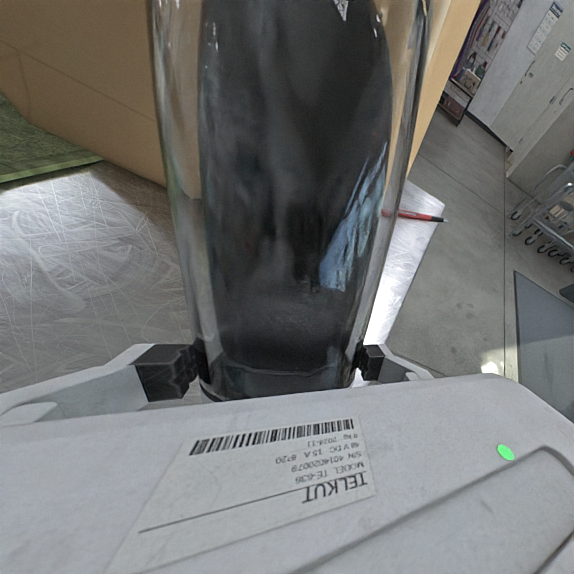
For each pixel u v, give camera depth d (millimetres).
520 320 1753
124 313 142
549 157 3530
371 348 109
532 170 3732
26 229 141
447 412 63
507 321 1671
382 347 113
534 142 3537
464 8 115
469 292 1634
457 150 3400
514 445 57
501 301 1776
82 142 173
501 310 1710
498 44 4269
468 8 127
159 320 148
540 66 3747
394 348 1094
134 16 107
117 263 153
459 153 3367
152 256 165
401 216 350
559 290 2420
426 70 103
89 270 145
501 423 64
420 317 1280
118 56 122
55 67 133
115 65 126
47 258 138
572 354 1859
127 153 174
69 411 51
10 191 147
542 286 2294
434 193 2225
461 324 1414
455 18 105
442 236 1866
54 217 150
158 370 65
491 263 2028
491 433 59
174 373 67
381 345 115
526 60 4337
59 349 122
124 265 155
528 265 2404
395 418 55
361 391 63
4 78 144
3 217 139
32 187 153
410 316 1249
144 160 176
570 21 3324
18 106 158
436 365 1160
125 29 112
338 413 52
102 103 145
